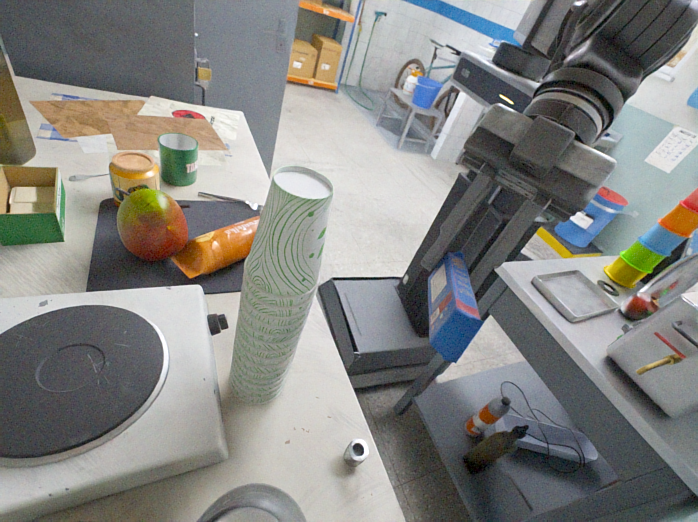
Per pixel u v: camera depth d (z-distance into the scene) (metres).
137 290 0.495
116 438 0.360
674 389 0.706
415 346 1.490
